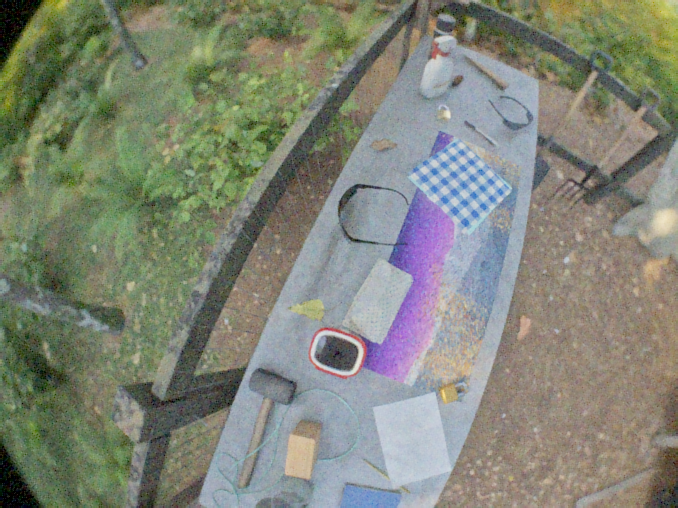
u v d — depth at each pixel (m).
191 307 0.463
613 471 1.188
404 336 0.632
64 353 1.220
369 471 0.534
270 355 0.602
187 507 0.432
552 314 1.537
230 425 0.544
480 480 1.227
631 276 1.653
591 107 2.247
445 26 0.757
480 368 0.617
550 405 1.366
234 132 1.126
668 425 1.267
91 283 1.410
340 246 0.689
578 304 1.564
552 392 1.391
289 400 0.540
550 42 0.960
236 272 0.561
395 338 0.630
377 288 0.654
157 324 1.383
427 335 0.635
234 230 0.517
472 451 1.284
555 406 1.364
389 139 0.783
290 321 0.629
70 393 1.139
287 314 0.633
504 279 0.686
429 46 0.968
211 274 0.486
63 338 1.251
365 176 0.752
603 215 1.793
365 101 1.943
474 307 0.660
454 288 0.672
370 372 0.605
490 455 1.276
